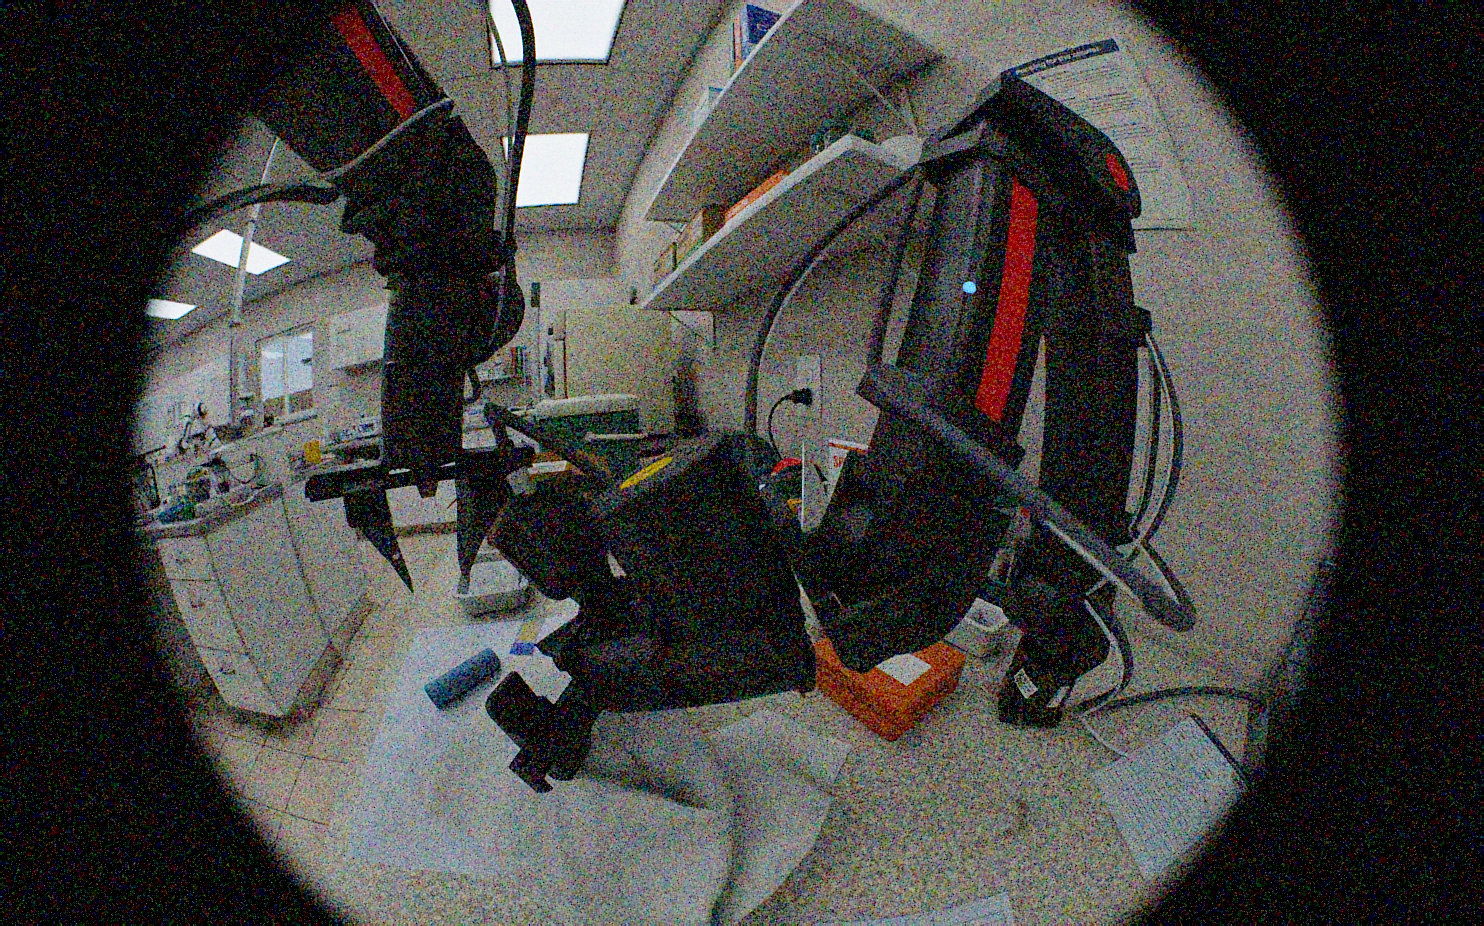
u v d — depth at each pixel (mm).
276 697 493
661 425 1400
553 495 183
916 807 158
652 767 191
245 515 588
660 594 135
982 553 141
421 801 126
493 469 235
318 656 869
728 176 835
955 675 246
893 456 153
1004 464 97
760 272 785
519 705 151
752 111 545
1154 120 109
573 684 181
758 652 135
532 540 155
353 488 148
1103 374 138
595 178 2322
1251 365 114
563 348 1214
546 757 130
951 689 251
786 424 923
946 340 132
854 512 171
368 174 86
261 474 778
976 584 144
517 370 3224
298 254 1499
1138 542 128
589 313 1222
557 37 827
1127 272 125
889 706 219
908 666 254
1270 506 102
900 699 221
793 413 890
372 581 1814
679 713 210
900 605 133
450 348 171
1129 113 132
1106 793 104
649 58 1110
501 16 578
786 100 504
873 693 232
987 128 108
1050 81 195
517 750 183
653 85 1338
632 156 2088
